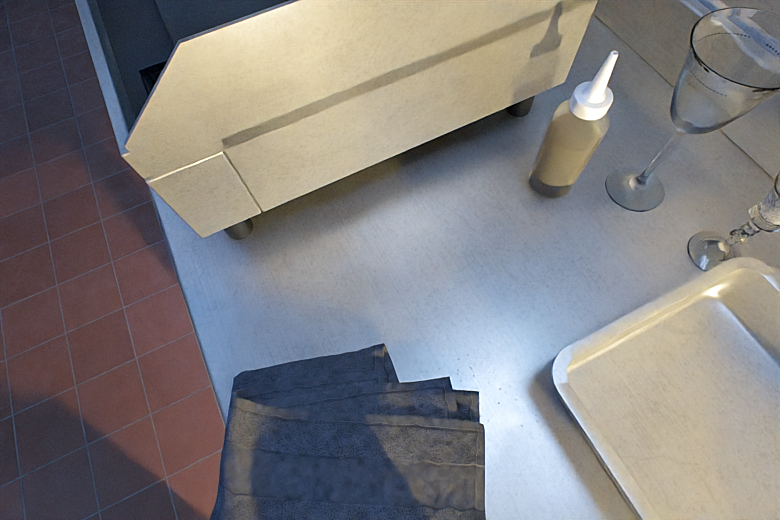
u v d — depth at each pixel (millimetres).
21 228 1652
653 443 441
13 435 1338
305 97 394
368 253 546
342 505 403
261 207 497
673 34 598
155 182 396
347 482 411
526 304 509
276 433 432
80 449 1312
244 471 413
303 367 475
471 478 421
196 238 566
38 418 1356
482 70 474
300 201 582
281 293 528
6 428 1347
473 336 496
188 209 445
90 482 1273
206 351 502
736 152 584
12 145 1827
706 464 431
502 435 451
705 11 556
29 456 1310
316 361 477
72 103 1913
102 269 1564
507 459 442
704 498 419
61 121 1871
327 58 370
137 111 416
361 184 589
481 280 524
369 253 545
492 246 542
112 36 463
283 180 475
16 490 1272
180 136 367
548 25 462
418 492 408
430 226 558
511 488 431
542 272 525
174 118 351
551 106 631
